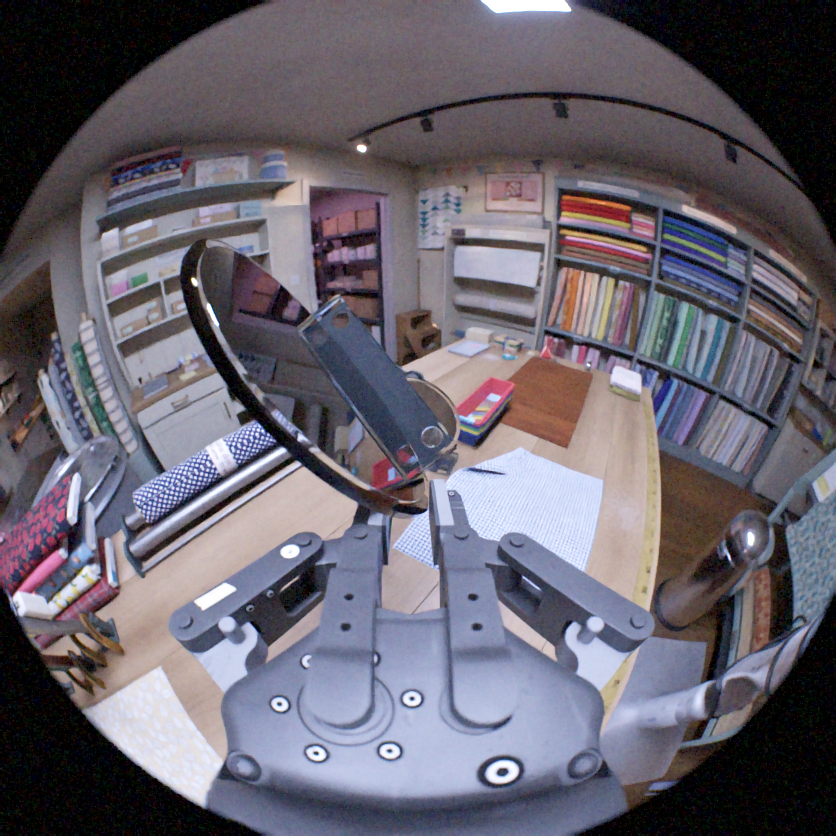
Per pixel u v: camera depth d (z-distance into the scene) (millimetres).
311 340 158
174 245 1052
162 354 1289
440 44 338
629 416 837
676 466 1748
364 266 3556
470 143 1593
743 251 745
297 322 155
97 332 780
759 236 534
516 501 559
